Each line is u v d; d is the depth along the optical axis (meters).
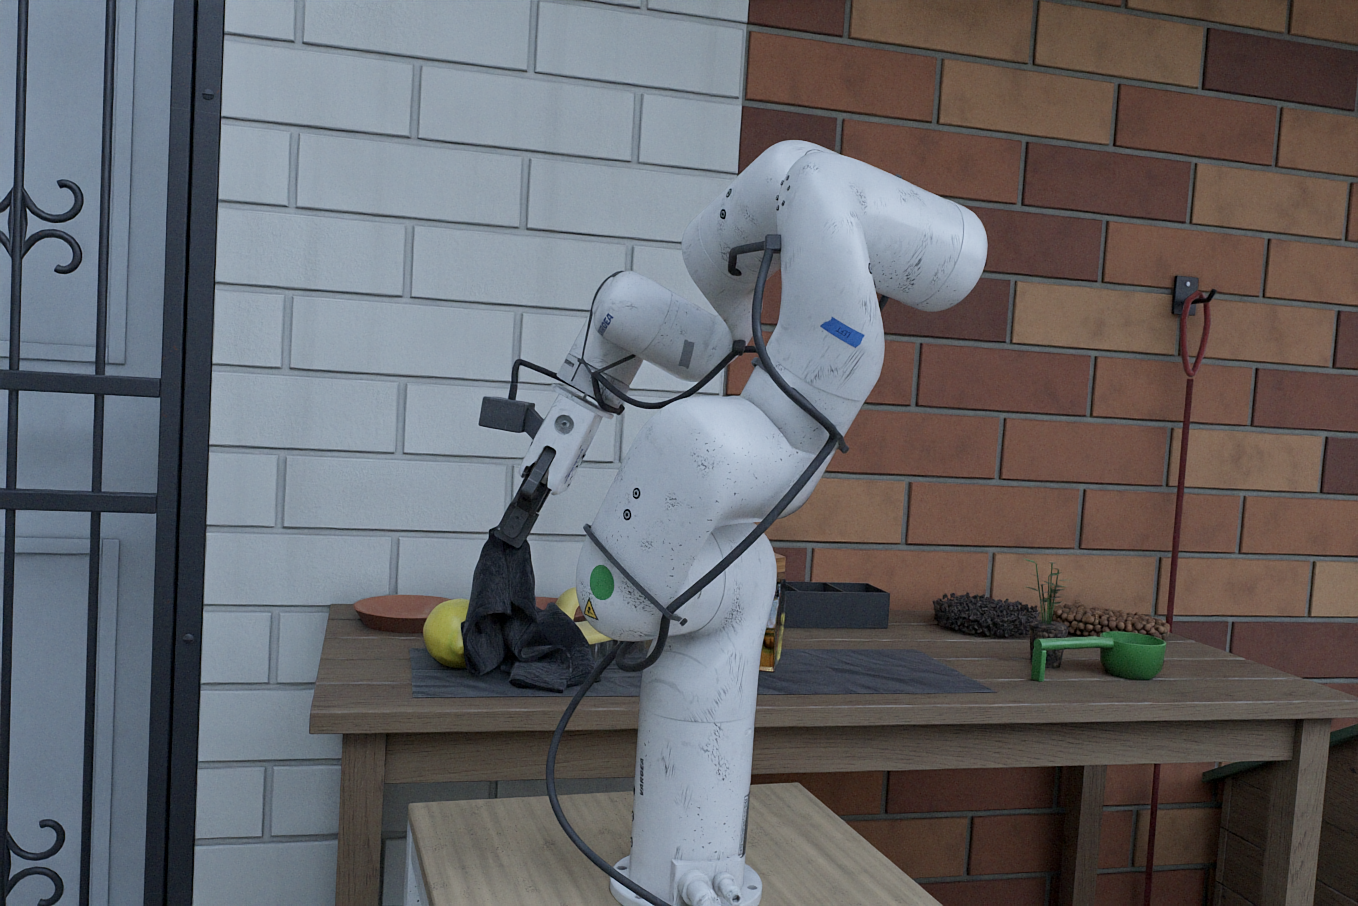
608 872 0.912
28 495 1.474
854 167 0.839
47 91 1.609
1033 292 1.801
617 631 0.865
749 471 0.819
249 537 1.543
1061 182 1.798
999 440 1.813
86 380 1.481
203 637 1.538
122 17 1.621
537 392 1.622
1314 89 1.898
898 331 1.750
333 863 1.603
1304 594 1.972
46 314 1.631
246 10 1.491
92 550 1.505
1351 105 1.918
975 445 1.797
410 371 1.577
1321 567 1.976
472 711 1.126
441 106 1.560
